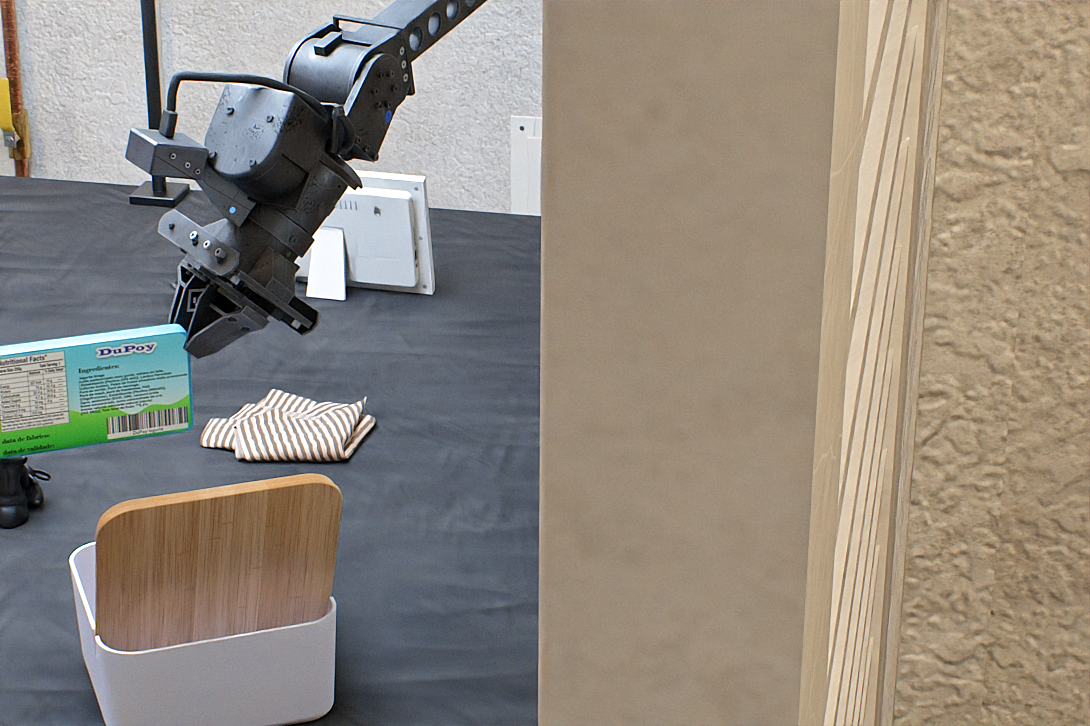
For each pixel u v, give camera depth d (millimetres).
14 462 2054
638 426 229
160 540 1673
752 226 219
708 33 212
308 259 2603
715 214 219
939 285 1147
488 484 2170
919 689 1238
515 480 2178
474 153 3558
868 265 438
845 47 223
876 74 354
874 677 666
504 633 1918
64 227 2794
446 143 3560
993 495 1186
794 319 221
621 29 213
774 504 229
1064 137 1147
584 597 238
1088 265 1171
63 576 2001
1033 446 1215
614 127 217
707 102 215
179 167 1583
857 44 246
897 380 628
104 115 3596
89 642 1786
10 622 1928
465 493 2152
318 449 2201
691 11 212
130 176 3628
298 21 3528
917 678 1236
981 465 1181
